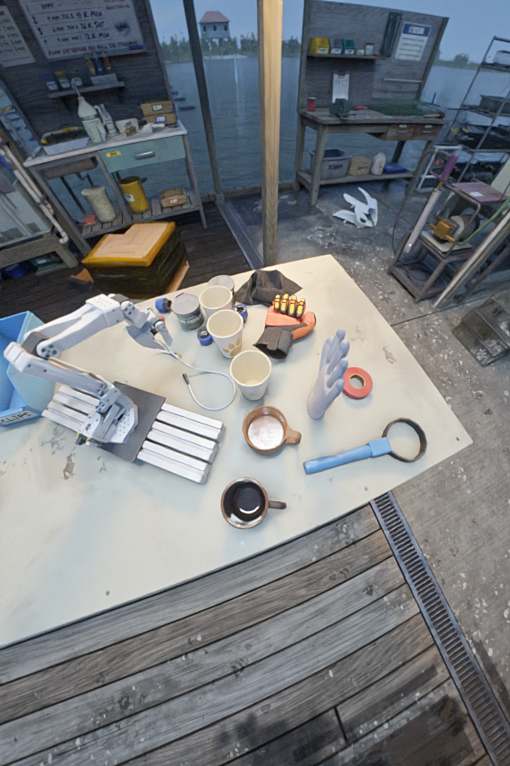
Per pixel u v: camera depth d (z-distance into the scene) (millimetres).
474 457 1286
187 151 1802
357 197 2916
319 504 438
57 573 371
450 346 1686
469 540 1080
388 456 480
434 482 1226
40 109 1525
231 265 2123
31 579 364
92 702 788
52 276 2135
